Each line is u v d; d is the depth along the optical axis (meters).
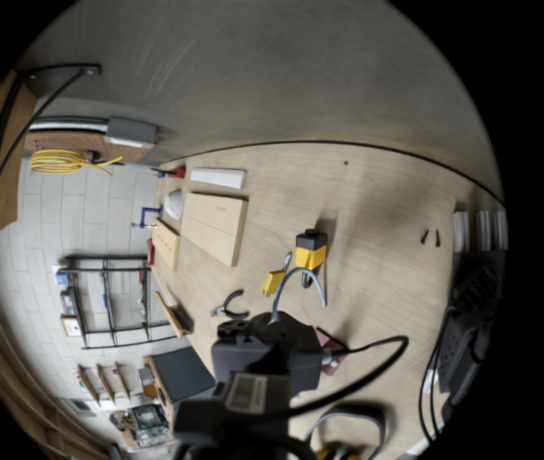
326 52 0.064
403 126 0.089
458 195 0.063
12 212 0.100
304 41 0.061
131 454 2.058
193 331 0.556
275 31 0.060
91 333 1.143
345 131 0.169
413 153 0.114
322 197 0.234
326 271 0.228
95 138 0.321
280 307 0.290
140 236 1.308
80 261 1.018
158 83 0.149
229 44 0.083
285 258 0.287
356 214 0.193
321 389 0.201
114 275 1.241
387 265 0.156
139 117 0.263
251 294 0.348
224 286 0.422
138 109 0.225
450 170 0.068
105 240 1.125
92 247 1.066
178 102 0.204
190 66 0.118
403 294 0.133
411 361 0.099
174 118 0.269
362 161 0.179
